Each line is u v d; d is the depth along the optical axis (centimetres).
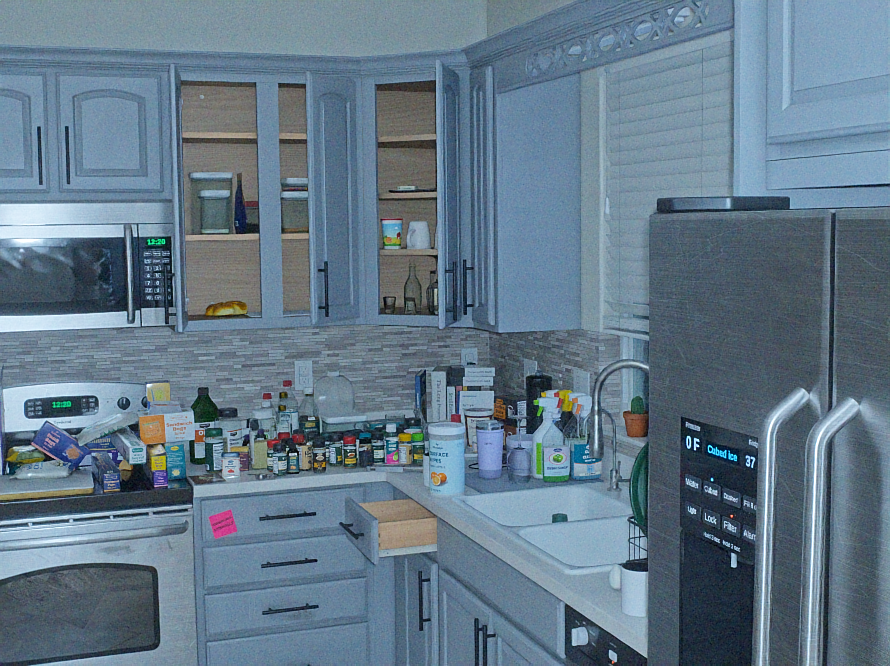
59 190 388.5
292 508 391.9
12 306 376.8
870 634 139.6
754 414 160.5
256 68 407.5
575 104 392.8
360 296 428.0
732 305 164.5
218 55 400.4
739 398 163.8
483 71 387.3
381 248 447.4
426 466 374.1
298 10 442.6
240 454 400.1
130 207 386.8
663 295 182.2
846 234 141.0
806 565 140.2
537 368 434.5
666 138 347.1
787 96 186.3
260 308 445.3
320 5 445.3
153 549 374.3
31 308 378.8
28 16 410.4
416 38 459.2
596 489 362.4
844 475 143.1
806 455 139.7
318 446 395.2
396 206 460.3
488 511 357.1
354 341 459.5
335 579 401.1
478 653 319.5
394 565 407.7
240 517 386.1
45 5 412.1
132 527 371.6
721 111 318.5
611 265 382.6
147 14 424.1
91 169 391.0
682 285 176.8
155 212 389.7
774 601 157.8
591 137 387.1
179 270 375.8
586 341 395.5
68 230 380.7
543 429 379.8
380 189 457.6
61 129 386.5
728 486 167.0
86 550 367.2
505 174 386.2
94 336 425.9
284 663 395.1
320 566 396.7
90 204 382.4
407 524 361.1
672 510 182.2
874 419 137.6
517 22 440.0
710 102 324.6
